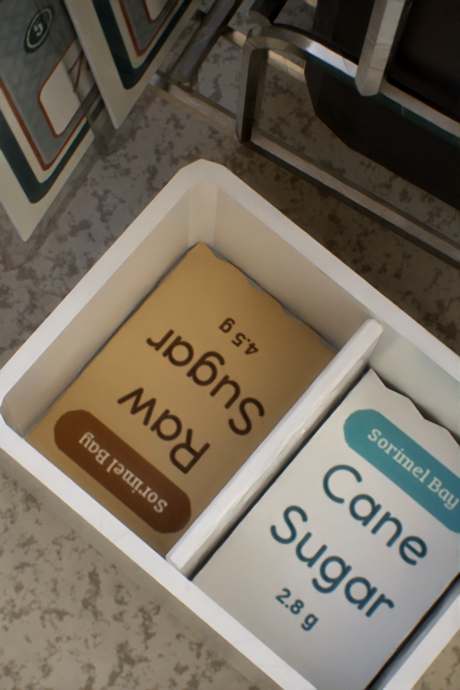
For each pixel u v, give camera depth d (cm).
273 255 37.6
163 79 38.3
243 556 38.1
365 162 41.7
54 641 39.0
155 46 36.6
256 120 37.1
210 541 36.3
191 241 40.1
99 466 39.2
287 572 37.9
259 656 34.3
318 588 37.9
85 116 36.0
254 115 36.6
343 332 38.6
